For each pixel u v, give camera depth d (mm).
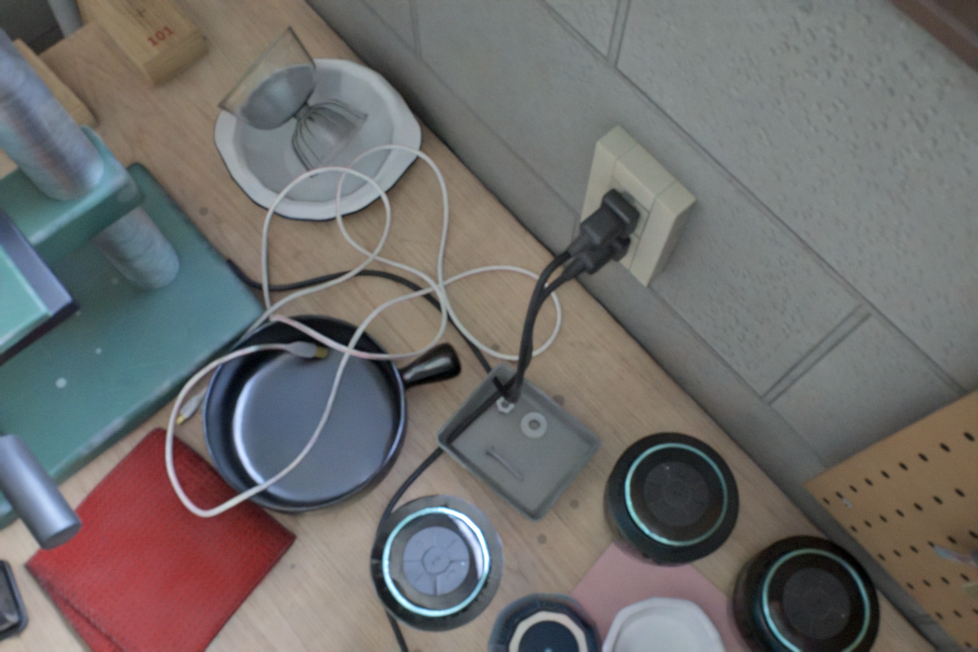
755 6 408
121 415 748
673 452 684
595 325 805
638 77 523
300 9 916
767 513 751
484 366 780
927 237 417
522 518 750
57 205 627
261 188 802
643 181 563
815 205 469
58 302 598
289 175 846
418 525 668
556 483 754
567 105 617
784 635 639
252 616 725
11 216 625
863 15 362
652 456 683
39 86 547
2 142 558
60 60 896
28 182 633
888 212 427
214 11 915
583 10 523
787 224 500
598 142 573
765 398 672
